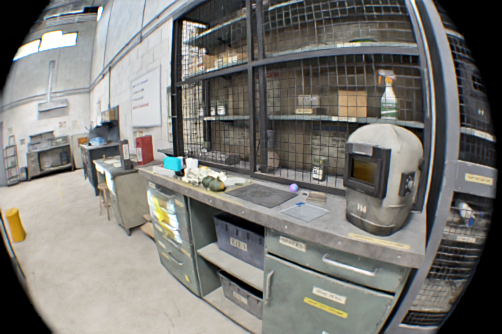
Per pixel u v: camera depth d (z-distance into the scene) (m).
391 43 0.677
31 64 3.968
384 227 0.536
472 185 0.415
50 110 5.137
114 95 3.928
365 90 1.054
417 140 0.507
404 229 0.570
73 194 3.634
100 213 2.831
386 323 0.761
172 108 1.667
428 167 0.613
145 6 2.656
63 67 5.153
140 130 3.096
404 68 0.867
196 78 1.443
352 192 0.621
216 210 1.368
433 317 0.706
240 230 1.121
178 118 1.688
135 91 3.051
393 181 0.496
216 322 1.236
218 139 1.916
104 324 1.018
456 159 0.464
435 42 0.451
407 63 0.846
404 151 0.473
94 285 1.403
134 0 2.990
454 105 0.438
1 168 3.545
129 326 1.077
